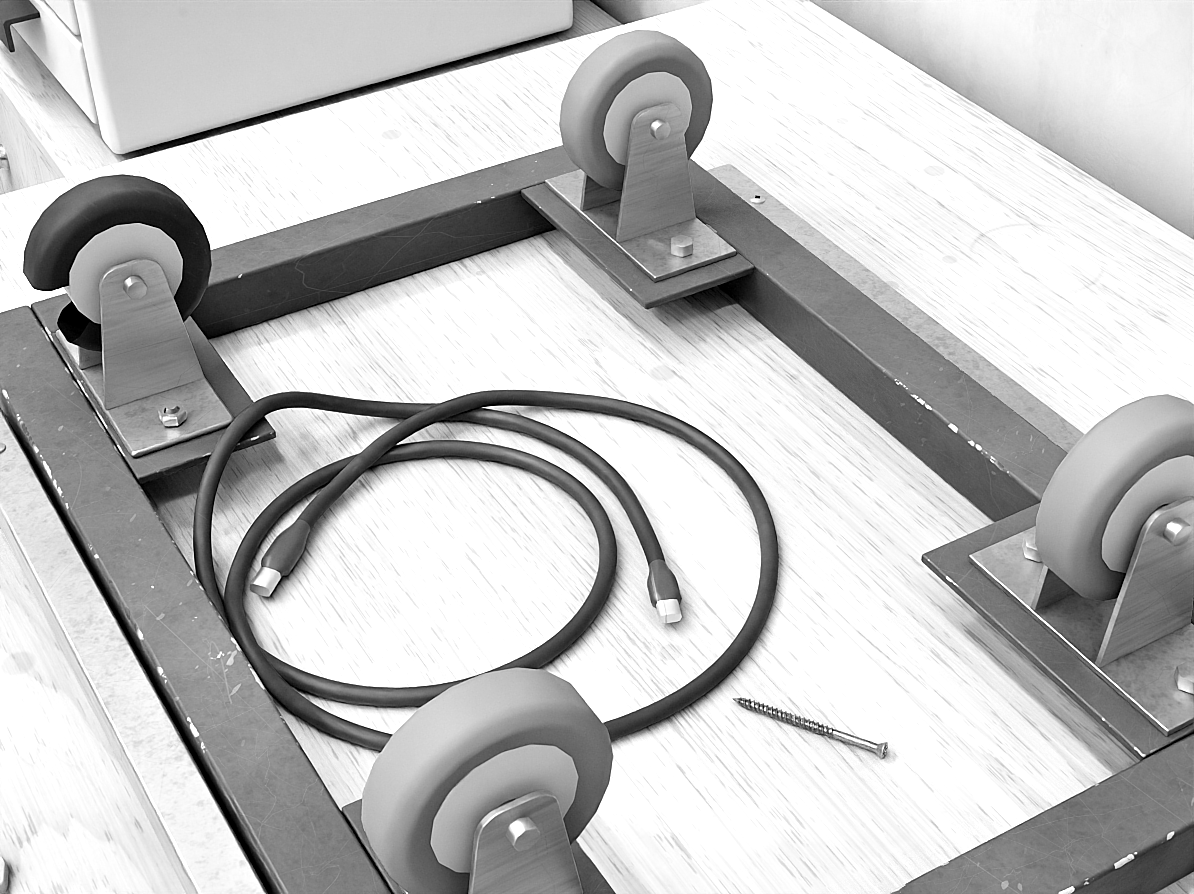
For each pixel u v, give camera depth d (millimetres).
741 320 877
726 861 623
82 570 710
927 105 1043
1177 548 629
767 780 650
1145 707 630
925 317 837
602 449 800
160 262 756
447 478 786
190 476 790
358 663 699
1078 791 644
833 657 698
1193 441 609
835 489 776
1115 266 909
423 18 1305
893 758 658
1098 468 603
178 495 780
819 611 718
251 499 777
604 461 781
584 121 832
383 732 662
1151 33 936
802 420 814
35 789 652
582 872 582
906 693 683
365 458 779
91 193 733
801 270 855
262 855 591
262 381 844
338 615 720
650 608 721
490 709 508
